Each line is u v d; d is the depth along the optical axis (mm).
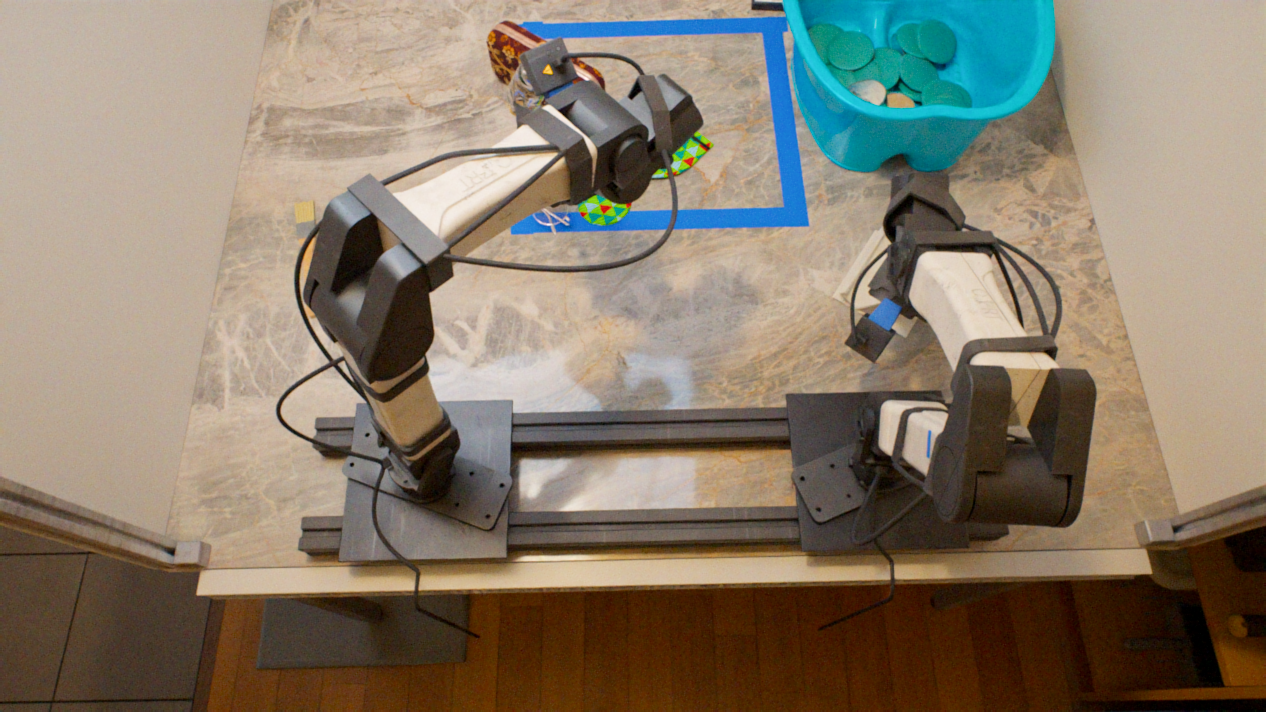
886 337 953
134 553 903
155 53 1016
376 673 1700
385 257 584
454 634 1719
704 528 974
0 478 712
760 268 1158
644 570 997
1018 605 1744
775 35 1328
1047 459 608
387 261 583
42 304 810
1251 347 893
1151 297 1061
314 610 1744
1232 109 913
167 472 1023
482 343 1115
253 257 1171
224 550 1007
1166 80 1023
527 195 660
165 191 1032
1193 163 978
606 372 1097
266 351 1113
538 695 1681
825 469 985
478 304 1139
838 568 997
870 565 998
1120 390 1082
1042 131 1249
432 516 976
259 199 1210
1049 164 1225
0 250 757
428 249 581
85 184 879
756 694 1679
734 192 1209
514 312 1134
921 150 1162
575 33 1333
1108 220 1152
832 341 1113
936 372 1094
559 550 1005
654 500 1028
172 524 1021
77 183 866
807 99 1207
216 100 1167
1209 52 947
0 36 763
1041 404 620
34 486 794
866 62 1254
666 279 1152
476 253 1171
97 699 1684
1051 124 1254
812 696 1677
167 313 1030
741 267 1159
